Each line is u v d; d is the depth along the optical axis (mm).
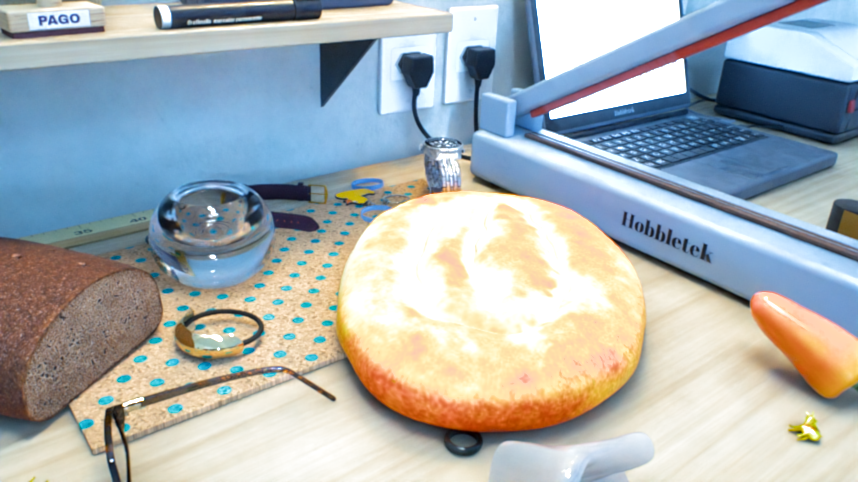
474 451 419
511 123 793
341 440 427
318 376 483
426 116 910
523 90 780
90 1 544
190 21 537
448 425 426
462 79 913
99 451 407
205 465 403
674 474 414
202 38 539
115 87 660
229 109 739
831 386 470
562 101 750
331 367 493
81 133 656
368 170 854
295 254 635
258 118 763
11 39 473
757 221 607
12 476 388
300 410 450
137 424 424
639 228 663
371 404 459
